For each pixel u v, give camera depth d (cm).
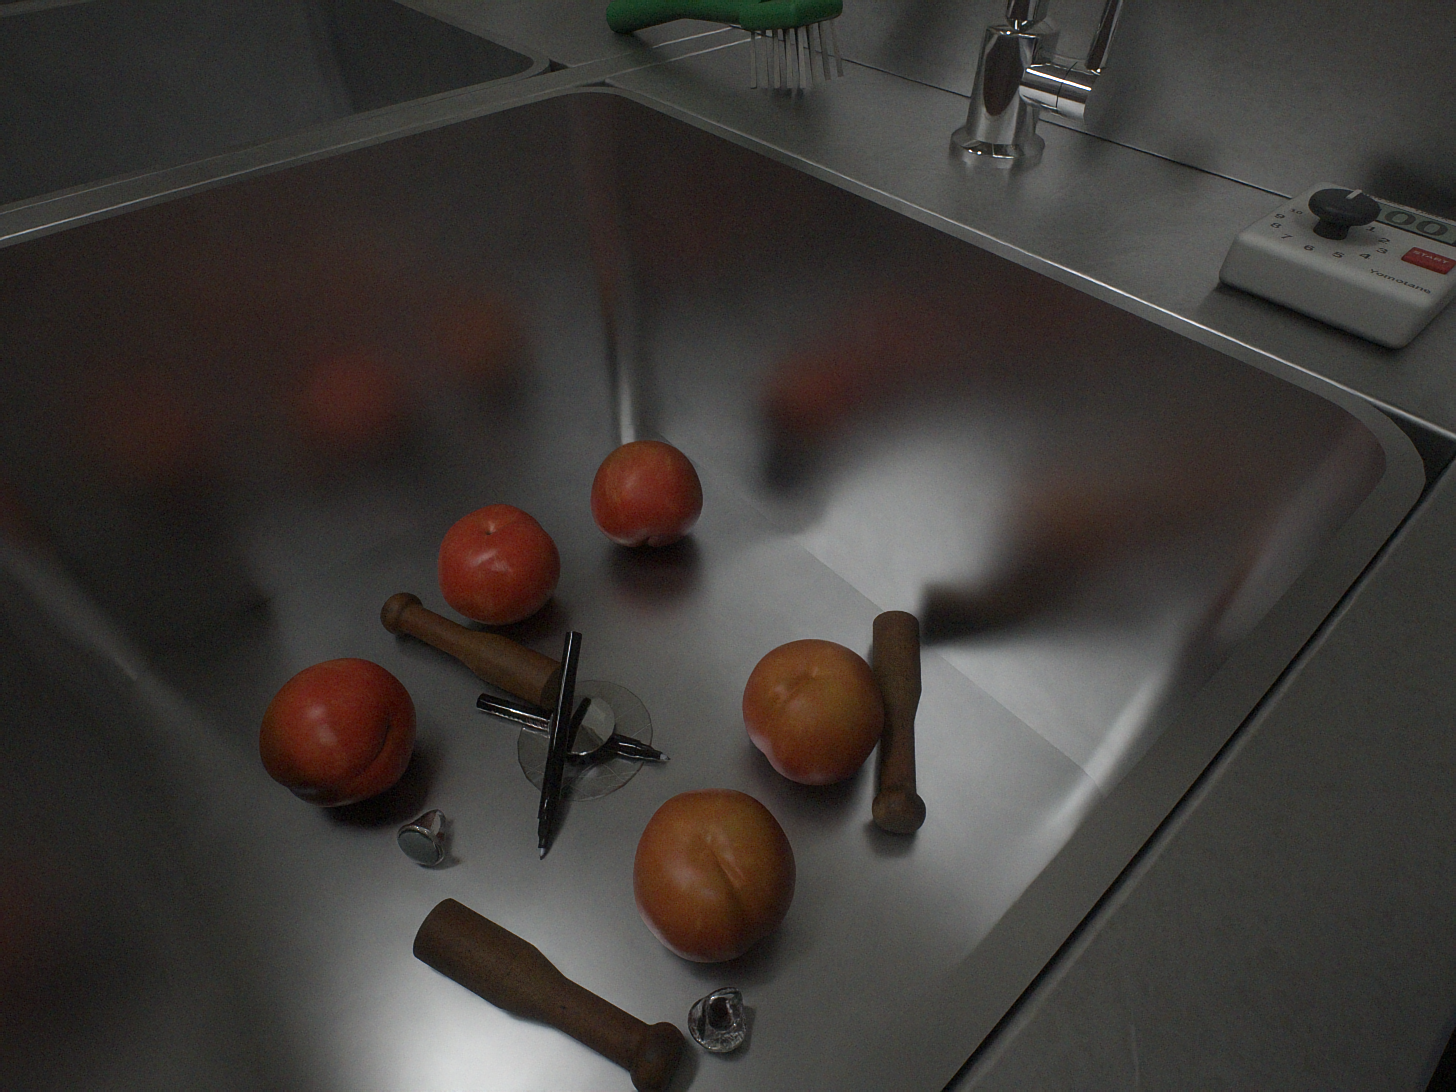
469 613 52.8
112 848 36.3
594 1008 37.3
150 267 42.1
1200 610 36.3
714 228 50.8
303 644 55.4
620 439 70.8
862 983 40.2
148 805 44.3
